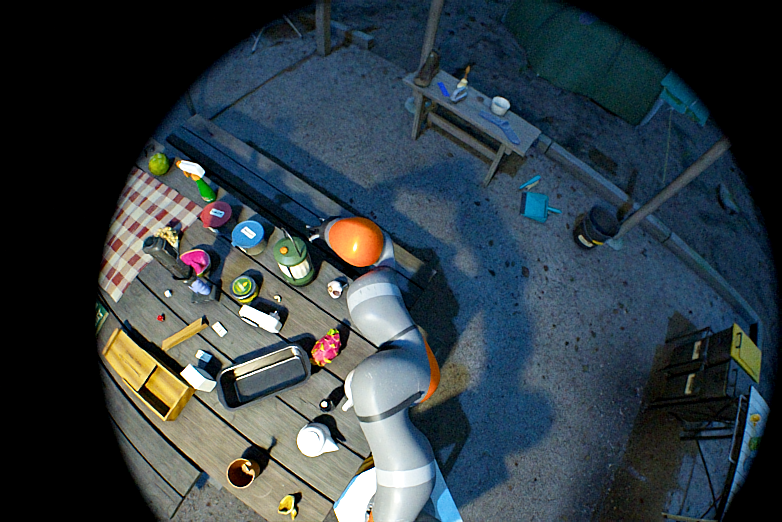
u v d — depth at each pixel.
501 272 2.114
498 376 1.869
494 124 1.941
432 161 2.302
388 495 0.597
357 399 0.597
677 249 2.565
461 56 2.858
